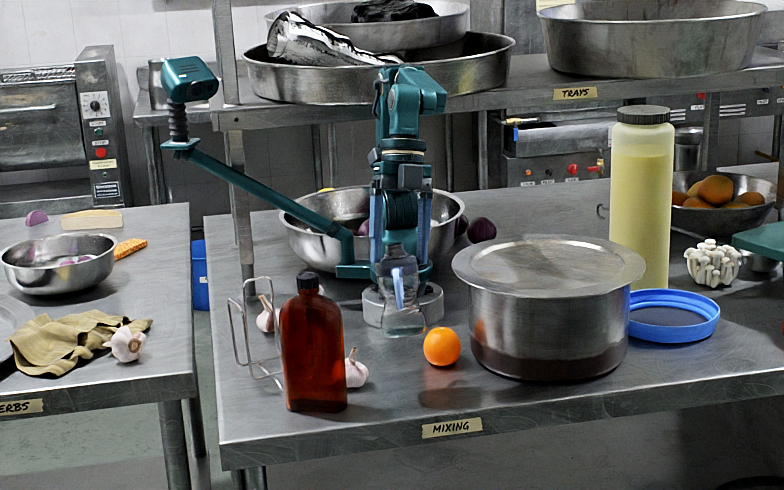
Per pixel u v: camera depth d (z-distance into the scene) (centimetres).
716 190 224.2
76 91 402.1
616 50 192.7
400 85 150.1
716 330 174.6
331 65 180.4
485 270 163.4
